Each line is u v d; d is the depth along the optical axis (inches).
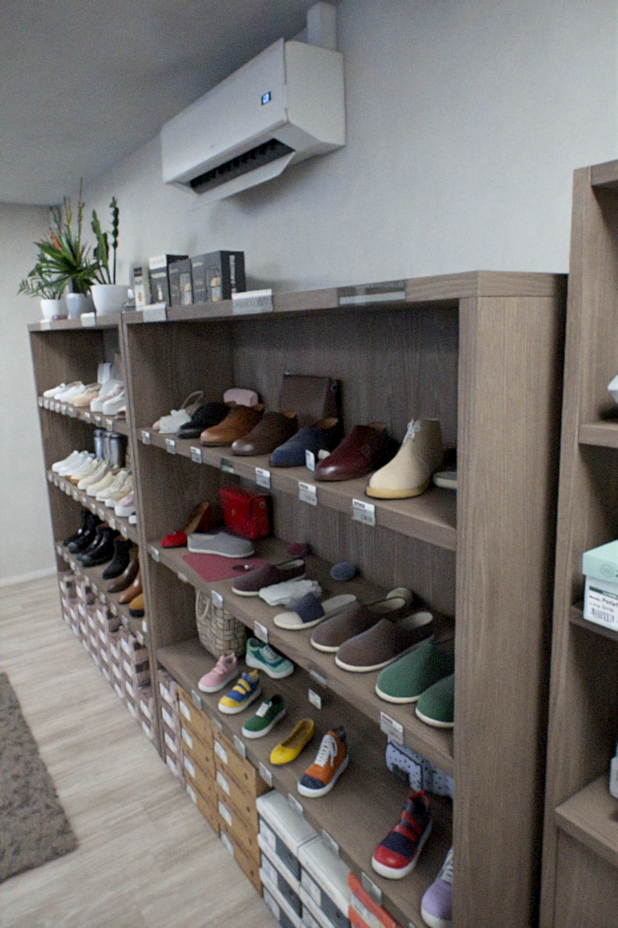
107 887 82.73
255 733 78.50
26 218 174.37
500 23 55.24
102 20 73.73
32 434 183.28
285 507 95.03
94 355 155.93
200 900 80.38
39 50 80.89
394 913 55.90
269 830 75.50
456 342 62.90
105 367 148.17
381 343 72.11
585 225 38.81
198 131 85.30
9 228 172.38
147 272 102.75
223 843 88.92
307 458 64.46
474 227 60.59
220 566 86.61
